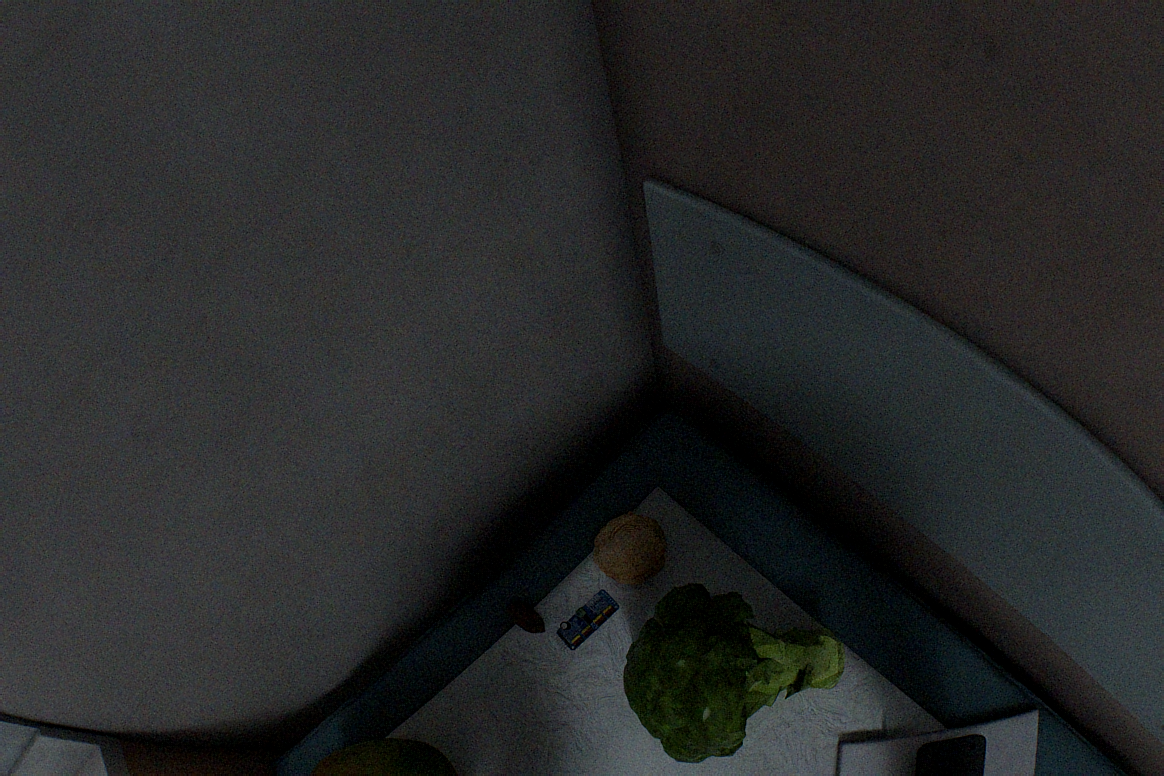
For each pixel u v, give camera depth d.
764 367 0.368
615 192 0.356
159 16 0.099
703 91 0.235
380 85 0.193
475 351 0.350
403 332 0.293
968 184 0.155
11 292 0.101
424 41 0.193
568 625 0.398
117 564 0.200
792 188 0.240
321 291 0.236
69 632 0.175
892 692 0.315
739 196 0.277
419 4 0.178
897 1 0.122
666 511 0.454
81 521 0.171
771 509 0.432
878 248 0.221
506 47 0.224
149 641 0.240
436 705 0.386
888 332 0.239
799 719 0.325
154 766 0.248
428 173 0.242
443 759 0.313
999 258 0.164
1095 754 0.195
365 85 0.188
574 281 0.384
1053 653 0.262
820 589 0.382
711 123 0.250
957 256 0.183
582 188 0.330
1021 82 0.105
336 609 0.396
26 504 0.135
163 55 0.111
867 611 0.360
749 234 0.278
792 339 0.316
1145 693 0.149
